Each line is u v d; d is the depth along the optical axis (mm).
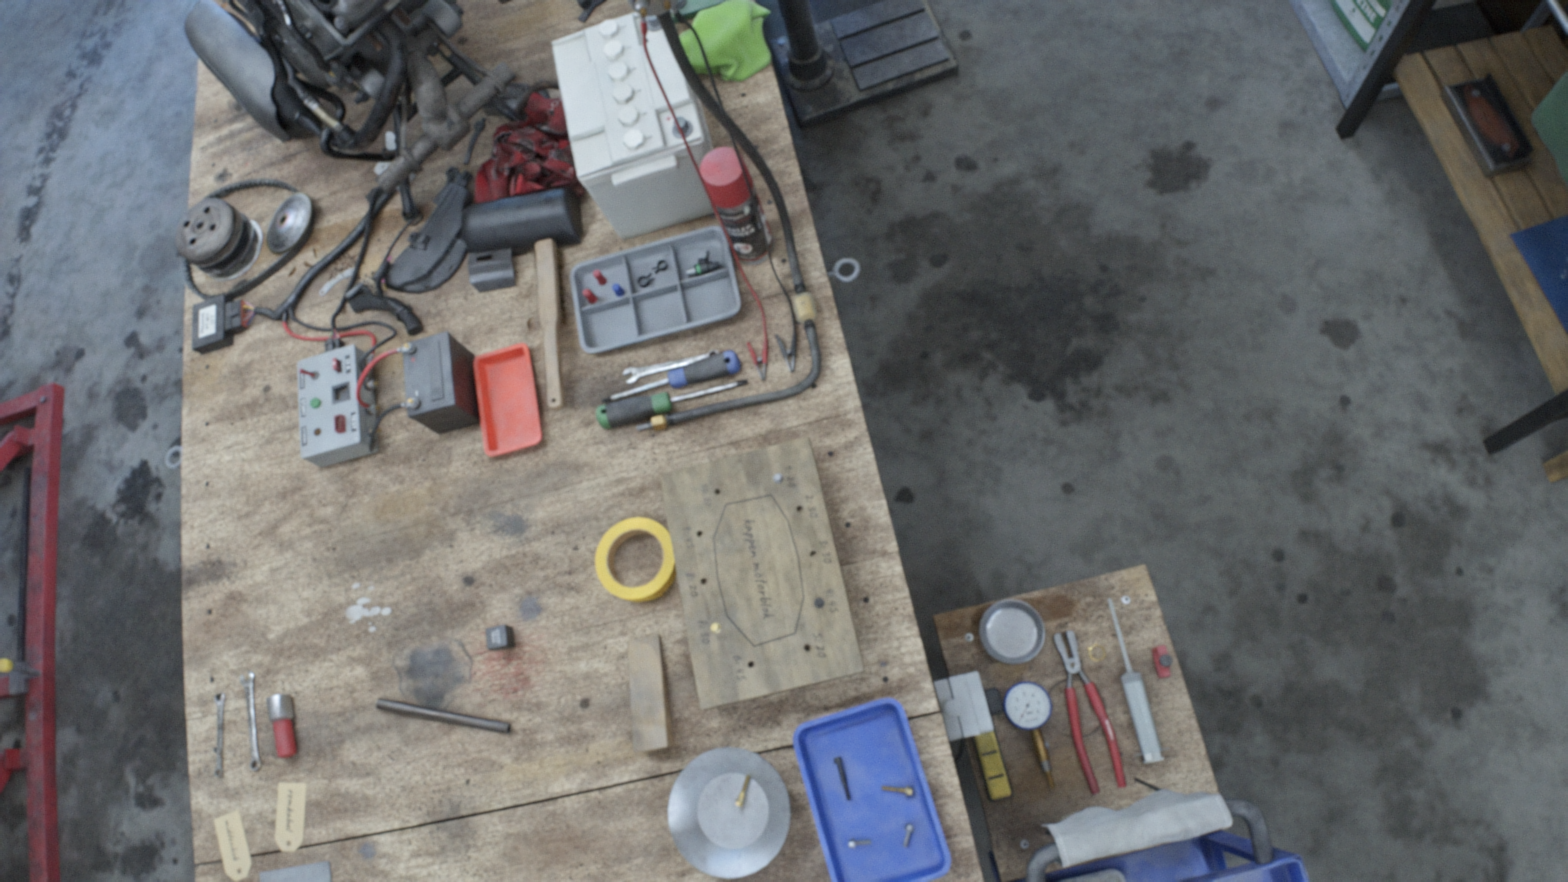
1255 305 2086
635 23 1282
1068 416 2076
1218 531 1953
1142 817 1018
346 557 1305
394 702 1218
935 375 2152
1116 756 1313
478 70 1297
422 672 1236
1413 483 1917
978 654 1396
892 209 2298
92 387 2530
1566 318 1709
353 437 1301
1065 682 1366
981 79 2371
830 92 2381
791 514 1160
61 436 2495
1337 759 1785
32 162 2863
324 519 1328
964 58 2398
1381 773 1763
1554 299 1724
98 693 2241
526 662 1220
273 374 1417
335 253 1449
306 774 1219
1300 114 2210
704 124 1338
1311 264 2094
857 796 1107
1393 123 2166
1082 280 2167
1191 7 2345
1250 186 2173
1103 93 2306
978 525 2035
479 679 1223
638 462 1280
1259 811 1005
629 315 1348
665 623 1207
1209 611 1909
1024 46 2382
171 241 2640
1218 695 1858
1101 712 1333
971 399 2122
